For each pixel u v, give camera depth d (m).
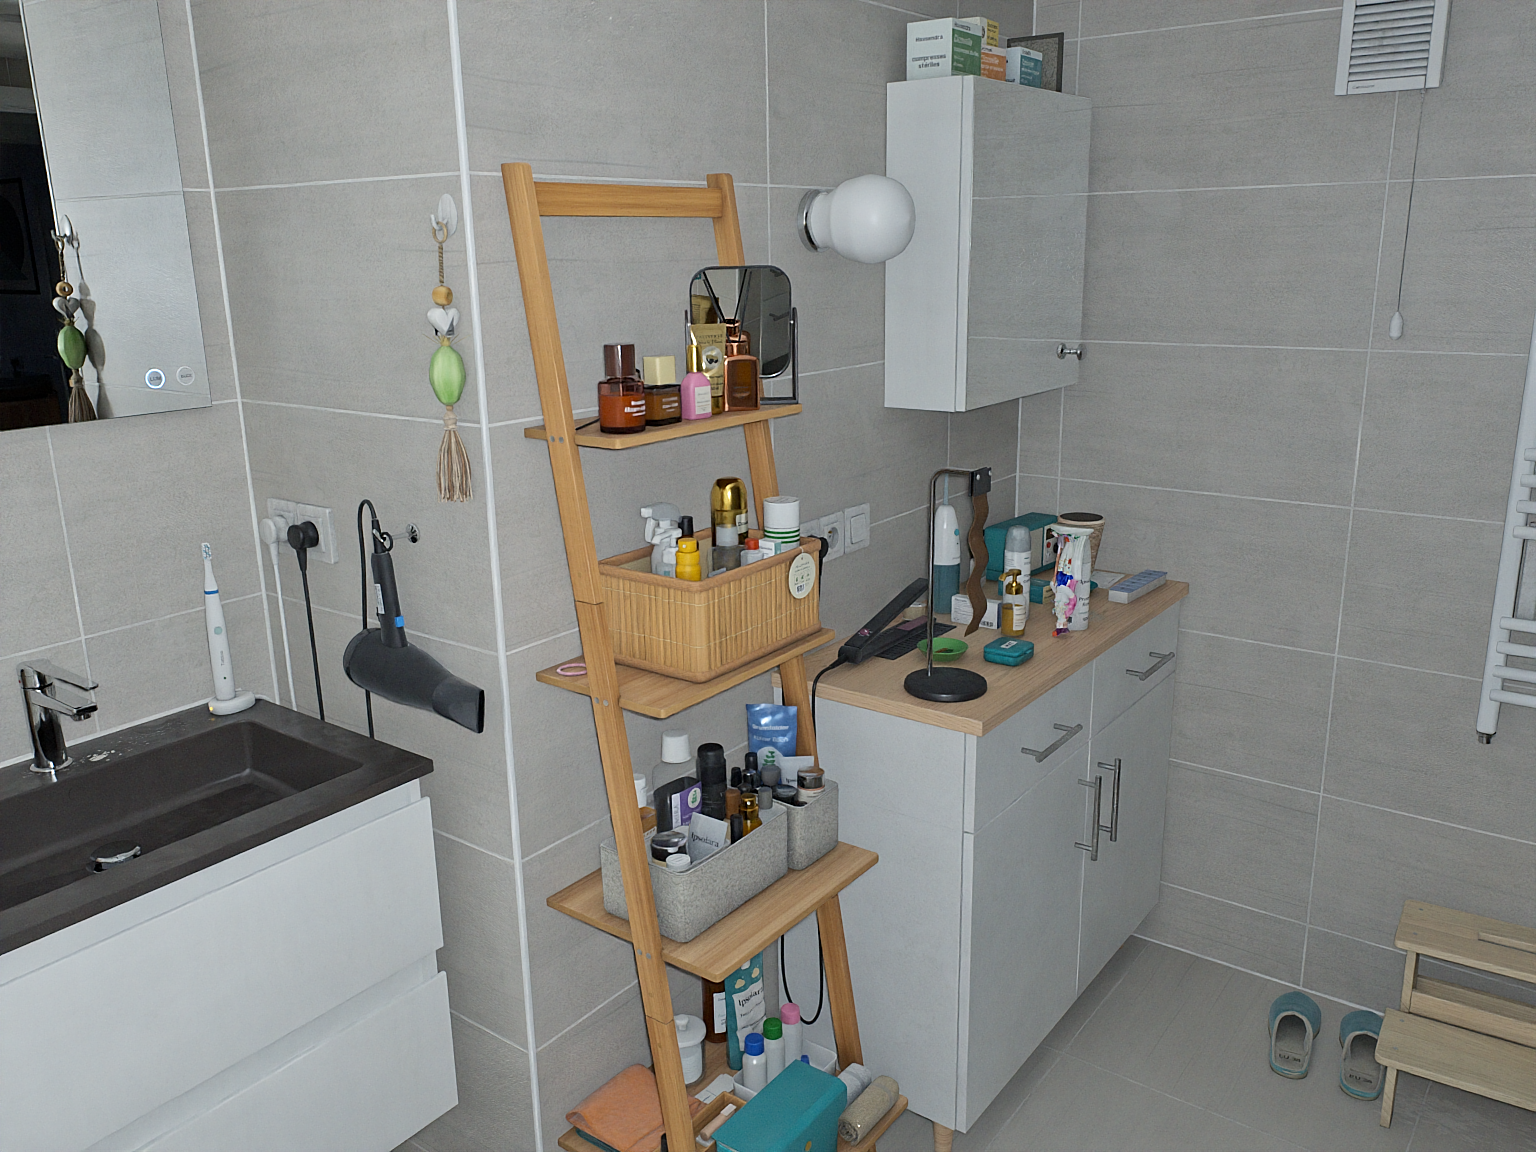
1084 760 2.276
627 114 1.647
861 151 2.102
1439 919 2.344
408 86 1.474
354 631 1.796
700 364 1.614
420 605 1.686
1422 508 2.298
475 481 1.559
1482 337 2.182
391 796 1.648
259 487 1.865
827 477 2.159
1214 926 2.731
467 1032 1.847
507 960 1.745
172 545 1.793
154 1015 1.385
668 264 1.754
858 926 2.111
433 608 1.670
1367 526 2.362
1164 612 2.528
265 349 1.776
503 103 1.480
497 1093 1.834
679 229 1.762
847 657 2.100
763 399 1.770
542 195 1.505
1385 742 2.429
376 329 1.612
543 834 1.713
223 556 1.859
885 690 2.000
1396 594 2.358
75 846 1.608
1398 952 2.503
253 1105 1.506
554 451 1.523
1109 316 2.574
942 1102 2.084
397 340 1.591
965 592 2.547
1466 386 2.213
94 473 1.691
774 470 1.829
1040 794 2.127
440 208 1.481
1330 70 2.233
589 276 1.633
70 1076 1.318
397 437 1.635
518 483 1.584
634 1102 1.854
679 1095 1.617
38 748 1.616
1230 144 2.361
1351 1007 2.576
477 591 1.605
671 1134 1.637
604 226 1.642
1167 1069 2.394
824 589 2.203
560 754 1.718
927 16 2.210
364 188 1.564
